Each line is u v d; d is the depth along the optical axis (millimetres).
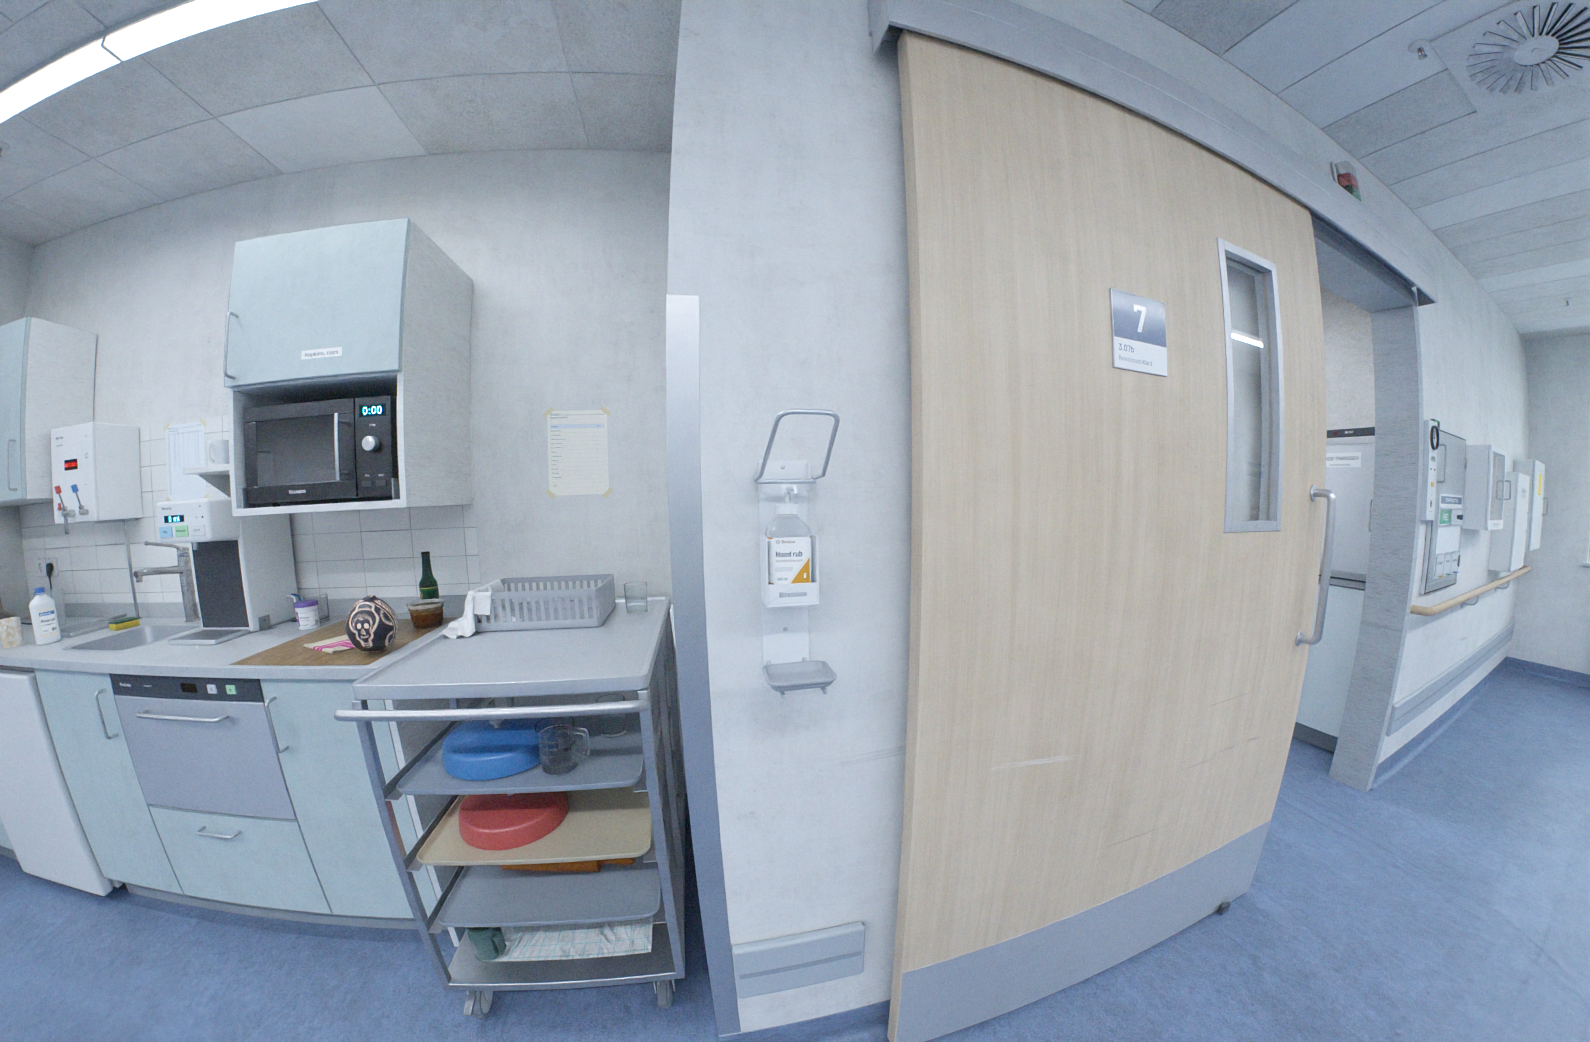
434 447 1252
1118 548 849
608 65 1103
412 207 1342
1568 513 1800
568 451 1578
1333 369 2108
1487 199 1011
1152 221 806
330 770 960
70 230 874
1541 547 1999
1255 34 814
